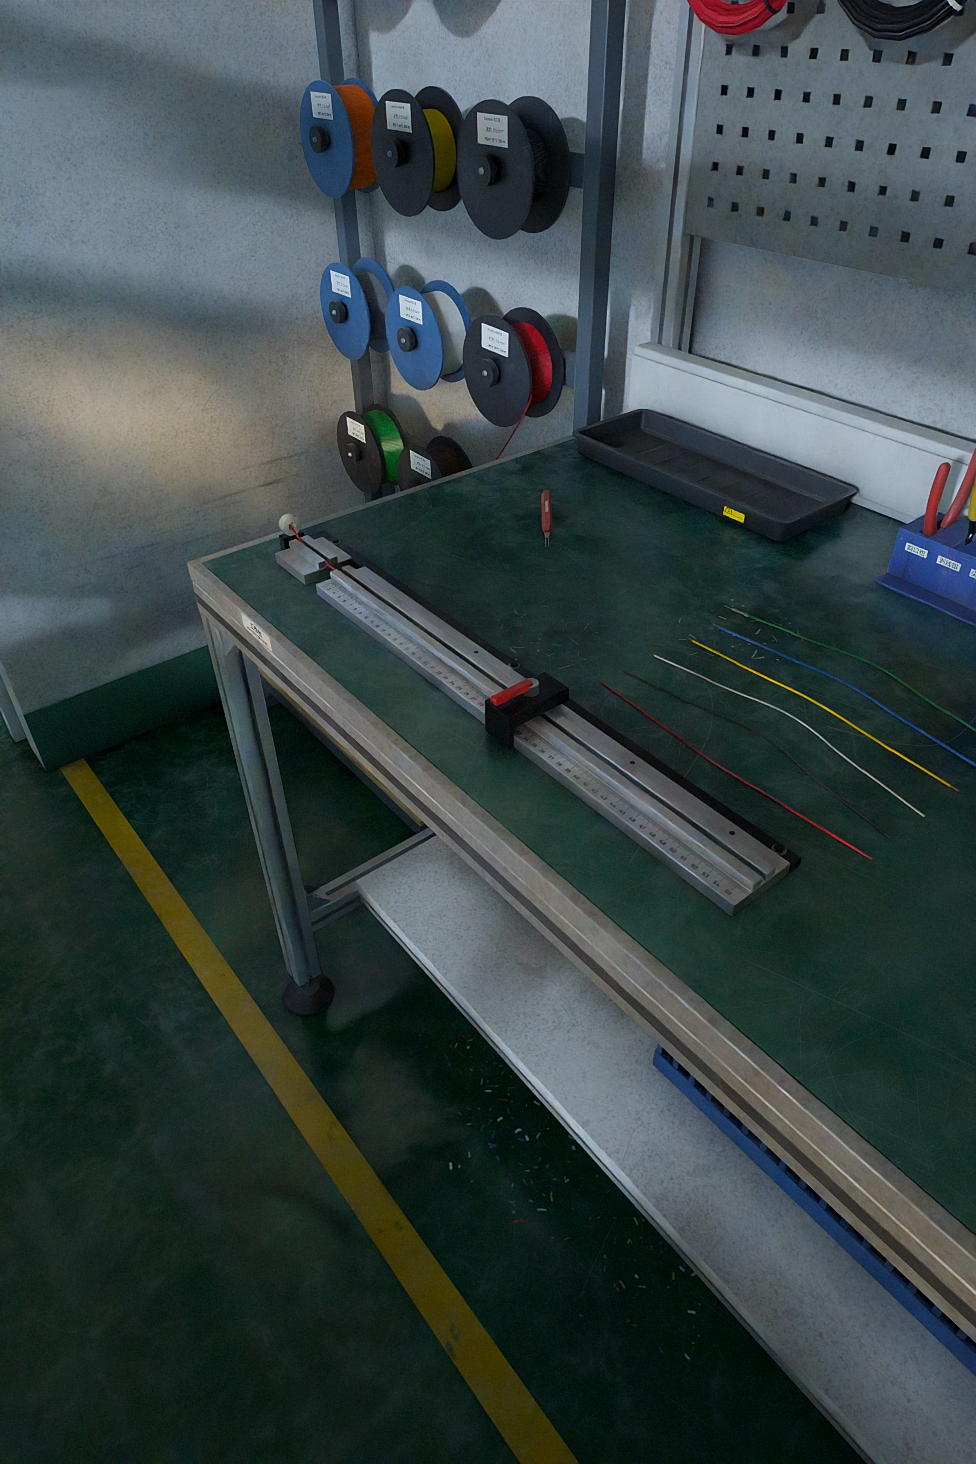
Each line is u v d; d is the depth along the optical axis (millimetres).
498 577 982
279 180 1652
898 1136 504
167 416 1729
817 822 692
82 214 1487
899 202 966
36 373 1556
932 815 697
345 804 1844
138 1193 1253
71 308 1542
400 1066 1396
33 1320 1134
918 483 1034
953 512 944
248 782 1184
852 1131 506
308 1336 1118
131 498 1761
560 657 865
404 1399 1067
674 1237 1008
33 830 1795
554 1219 1221
